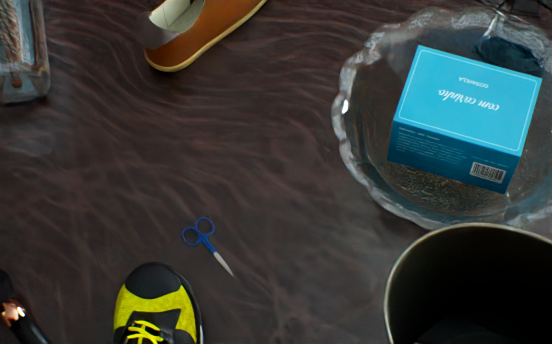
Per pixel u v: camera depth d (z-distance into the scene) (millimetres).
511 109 1111
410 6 1393
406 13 1388
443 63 1141
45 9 1414
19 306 1187
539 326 1039
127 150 1309
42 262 1243
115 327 1132
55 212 1273
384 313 889
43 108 1342
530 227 1239
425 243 927
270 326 1195
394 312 954
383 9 1393
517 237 925
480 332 1070
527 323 1045
